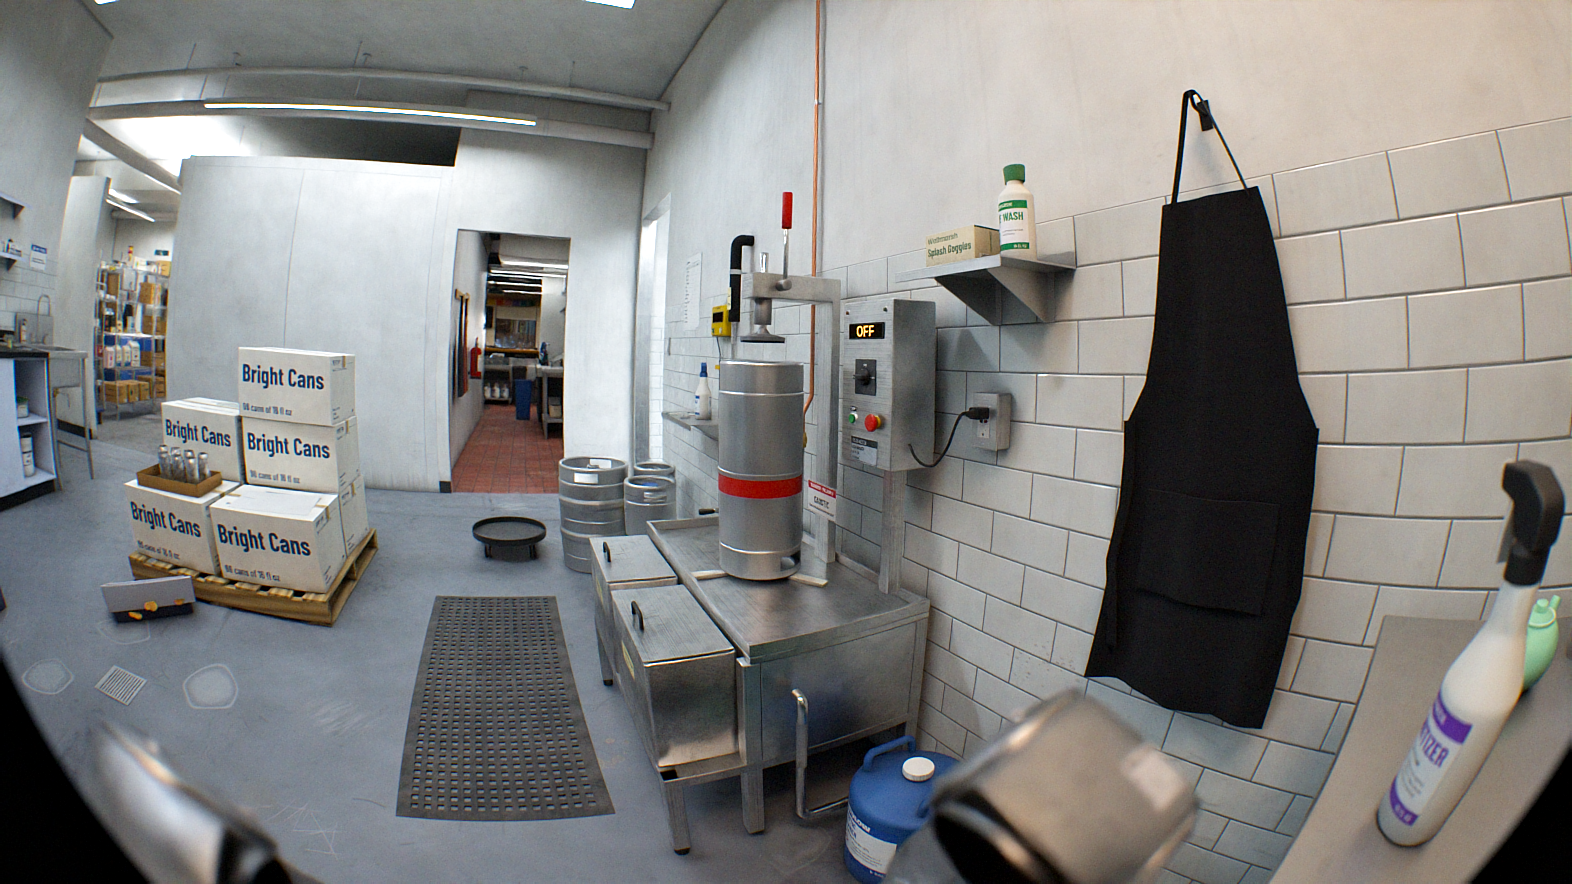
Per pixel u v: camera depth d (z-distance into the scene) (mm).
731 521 1382
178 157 3735
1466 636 186
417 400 3539
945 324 1281
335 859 381
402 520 2787
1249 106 652
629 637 1023
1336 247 534
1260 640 502
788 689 988
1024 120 1087
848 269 1667
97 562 663
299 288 3092
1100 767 102
